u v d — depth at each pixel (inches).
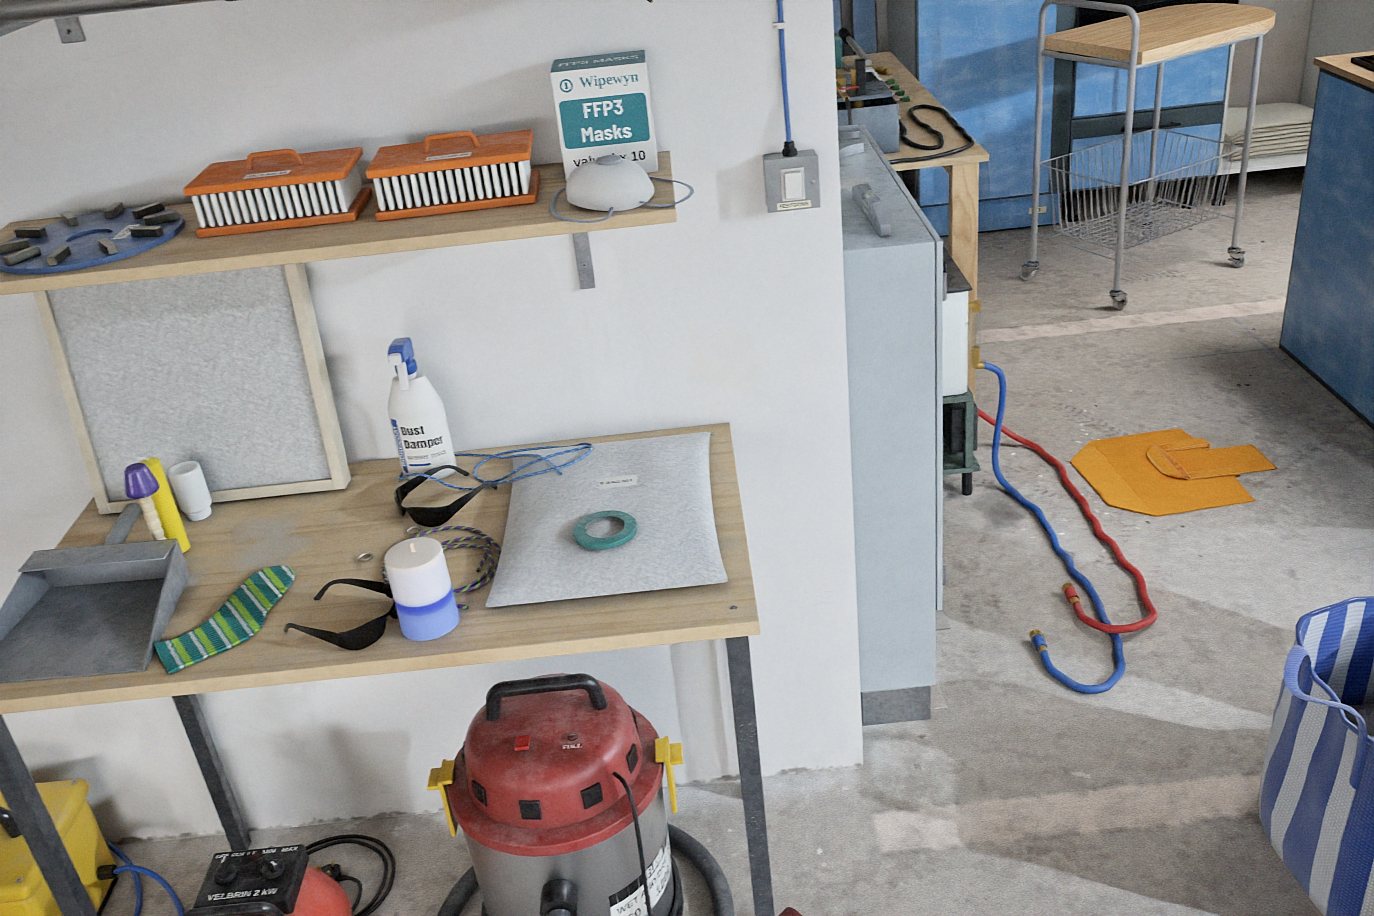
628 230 74.08
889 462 88.07
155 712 90.22
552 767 71.50
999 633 108.61
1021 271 178.56
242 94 69.31
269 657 62.69
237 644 63.80
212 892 75.19
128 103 69.28
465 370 78.07
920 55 181.78
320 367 74.69
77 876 70.14
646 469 72.71
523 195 64.91
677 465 73.35
